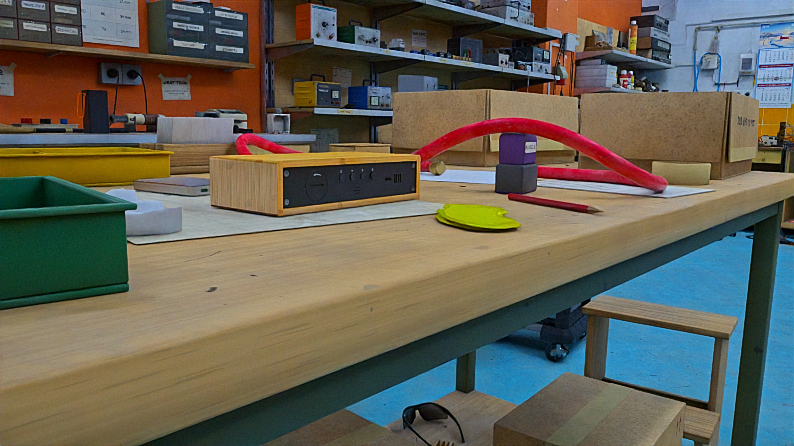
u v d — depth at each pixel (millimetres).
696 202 671
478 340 425
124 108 2660
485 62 4164
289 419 303
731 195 773
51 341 212
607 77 5406
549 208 597
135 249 371
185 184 641
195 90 2901
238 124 2776
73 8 2305
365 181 577
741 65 6106
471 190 759
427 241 413
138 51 2677
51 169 697
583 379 1326
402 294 307
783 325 2995
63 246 257
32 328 225
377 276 314
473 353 1724
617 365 2456
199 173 952
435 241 413
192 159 943
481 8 4300
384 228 463
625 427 1112
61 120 2352
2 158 664
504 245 403
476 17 3875
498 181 725
